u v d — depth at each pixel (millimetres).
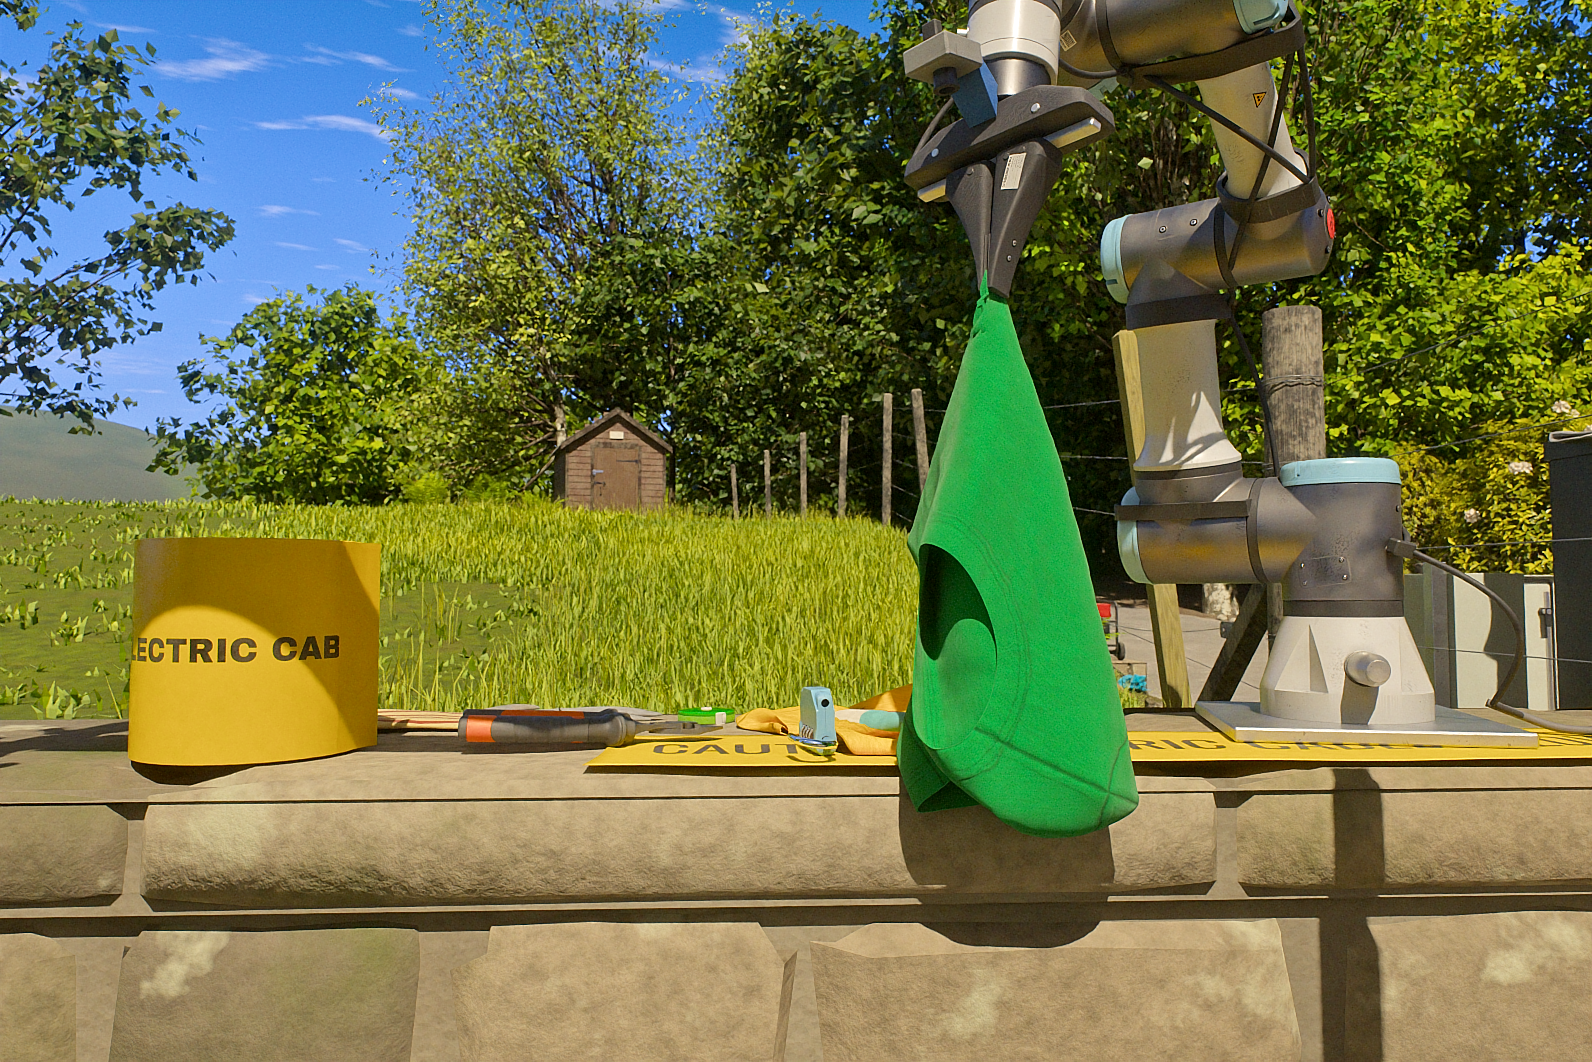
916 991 715
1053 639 678
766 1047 712
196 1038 698
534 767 760
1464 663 2974
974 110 746
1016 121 726
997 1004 717
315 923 721
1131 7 800
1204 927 742
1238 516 942
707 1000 713
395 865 705
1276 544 927
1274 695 917
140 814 708
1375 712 867
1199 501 963
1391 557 897
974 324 730
